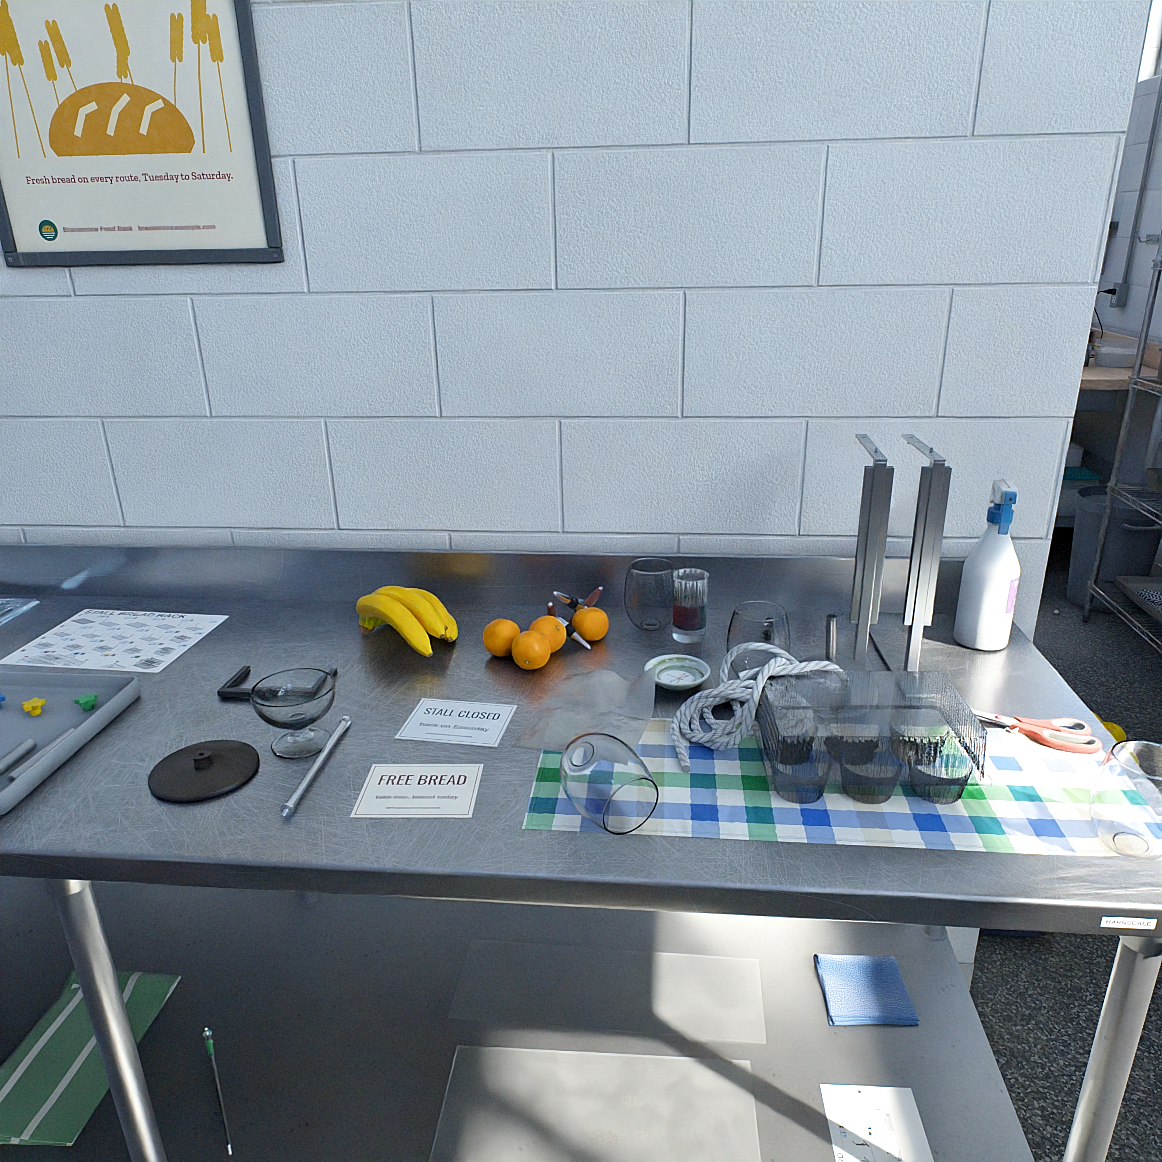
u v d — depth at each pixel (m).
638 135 1.325
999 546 1.340
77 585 1.664
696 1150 1.310
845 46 1.258
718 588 1.545
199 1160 1.310
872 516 1.224
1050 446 1.432
